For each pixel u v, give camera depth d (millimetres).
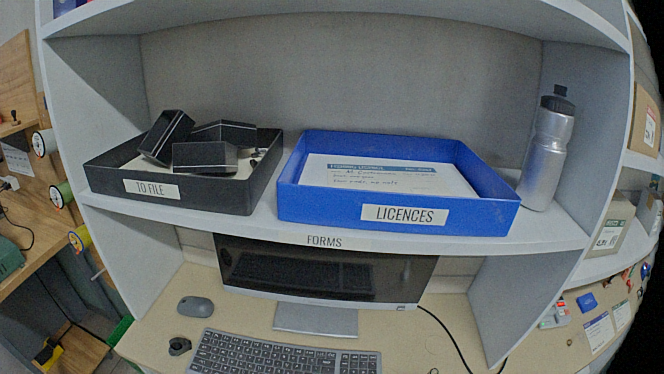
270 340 564
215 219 357
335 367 469
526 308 329
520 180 329
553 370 257
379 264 495
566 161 289
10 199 1193
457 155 459
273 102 543
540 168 282
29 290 1033
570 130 234
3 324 797
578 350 245
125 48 519
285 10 433
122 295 556
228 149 375
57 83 367
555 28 208
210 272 789
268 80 526
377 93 480
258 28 487
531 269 351
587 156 231
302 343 551
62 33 327
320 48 474
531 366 314
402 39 426
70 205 927
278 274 566
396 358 477
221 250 574
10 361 876
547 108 258
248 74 532
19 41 670
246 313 644
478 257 553
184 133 485
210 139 445
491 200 252
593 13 109
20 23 661
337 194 308
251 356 504
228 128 435
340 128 528
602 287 360
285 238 335
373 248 308
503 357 343
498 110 416
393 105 480
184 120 480
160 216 384
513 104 400
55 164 851
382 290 523
